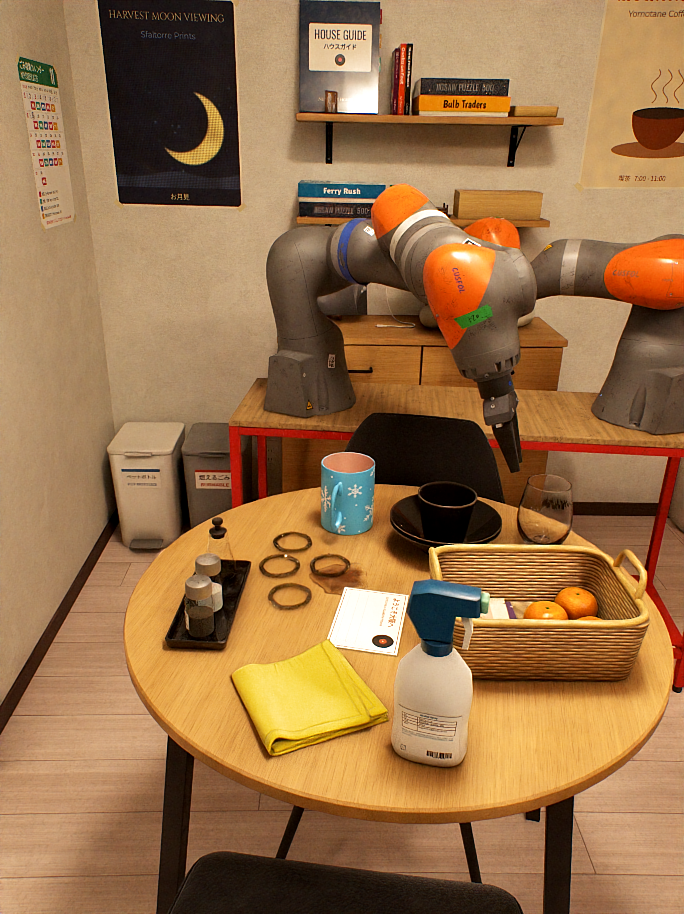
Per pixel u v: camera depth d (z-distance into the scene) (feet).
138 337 8.709
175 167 7.982
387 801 2.560
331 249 5.308
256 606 3.605
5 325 6.048
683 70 7.721
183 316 8.620
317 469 8.147
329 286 5.901
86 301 8.067
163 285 8.475
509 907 3.122
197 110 7.770
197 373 8.895
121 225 8.210
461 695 2.569
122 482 8.365
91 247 8.235
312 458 8.093
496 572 3.584
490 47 7.600
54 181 7.118
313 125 7.847
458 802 2.563
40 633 6.862
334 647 3.246
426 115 7.253
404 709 2.634
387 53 7.601
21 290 6.360
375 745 2.793
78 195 7.807
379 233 4.600
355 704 2.931
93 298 8.308
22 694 6.409
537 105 7.817
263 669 3.120
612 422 6.029
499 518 4.102
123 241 8.278
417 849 5.101
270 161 7.977
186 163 7.968
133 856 5.019
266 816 5.319
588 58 7.659
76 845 5.093
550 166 8.053
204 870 3.243
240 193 8.095
